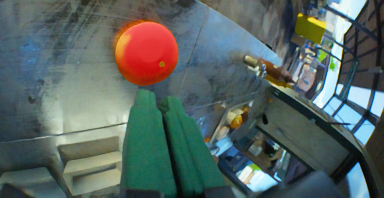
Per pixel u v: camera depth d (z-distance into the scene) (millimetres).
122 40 194
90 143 260
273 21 2774
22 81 122
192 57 331
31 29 106
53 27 128
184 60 319
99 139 272
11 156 126
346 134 743
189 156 55
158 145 55
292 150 1502
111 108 258
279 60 951
